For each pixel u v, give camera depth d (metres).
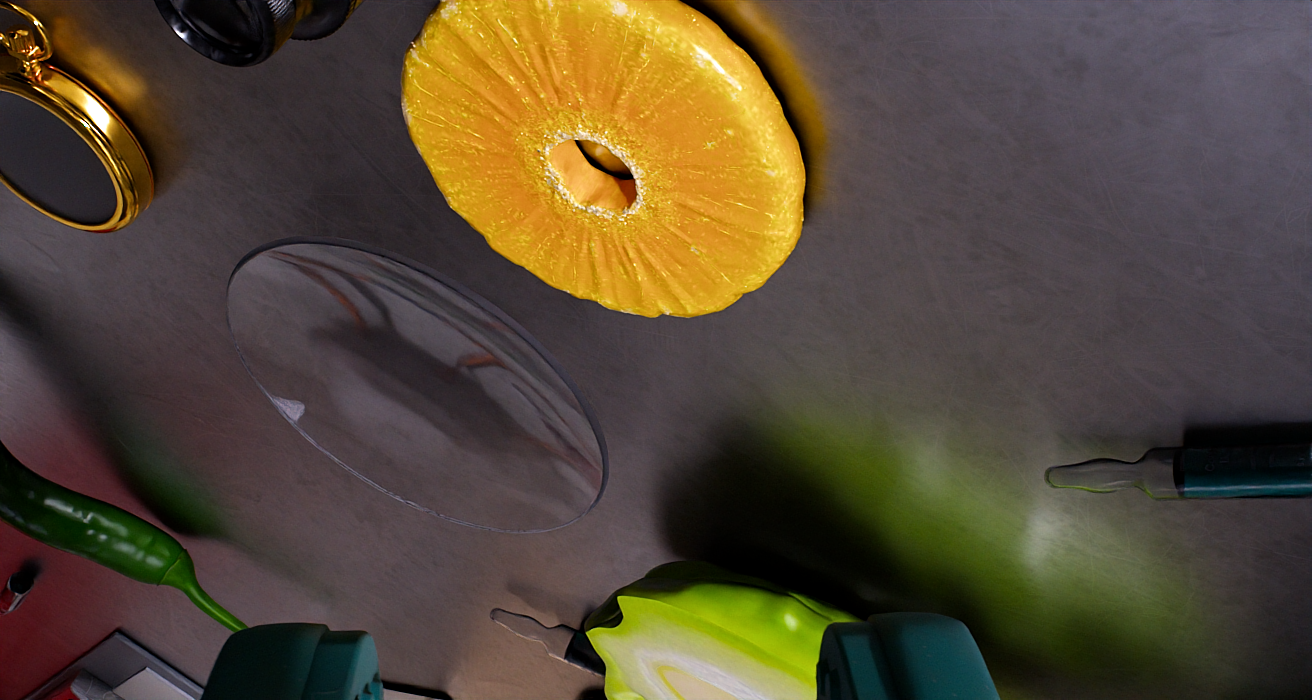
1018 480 0.287
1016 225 0.239
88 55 0.309
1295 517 0.263
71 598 0.584
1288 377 0.239
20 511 0.455
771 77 0.237
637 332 0.302
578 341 0.313
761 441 0.313
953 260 0.251
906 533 0.316
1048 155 0.226
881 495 0.309
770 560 0.347
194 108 0.308
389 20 0.264
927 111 0.229
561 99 0.247
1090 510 0.285
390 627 0.472
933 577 0.324
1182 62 0.205
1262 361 0.239
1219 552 0.278
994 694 0.104
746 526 0.340
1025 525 0.297
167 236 0.350
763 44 0.233
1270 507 0.264
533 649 0.439
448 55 0.250
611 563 0.380
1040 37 0.211
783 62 0.234
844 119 0.237
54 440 0.471
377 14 0.264
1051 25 0.209
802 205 0.250
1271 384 0.242
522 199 0.271
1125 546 0.289
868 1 0.219
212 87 0.300
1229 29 0.198
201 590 0.486
